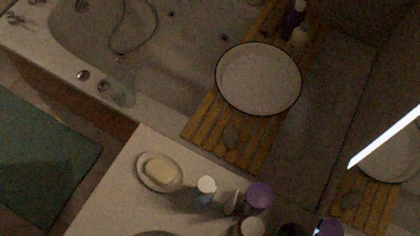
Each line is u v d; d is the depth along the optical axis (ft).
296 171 3.914
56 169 5.481
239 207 2.546
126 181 2.669
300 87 3.889
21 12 4.714
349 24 4.705
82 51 5.769
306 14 4.546
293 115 5.788
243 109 3.733
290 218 2.614
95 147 5.674
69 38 5.349
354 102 4.358
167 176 2.594
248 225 2.242
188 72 6.093
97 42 6.017
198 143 3.899
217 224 2.567
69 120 5.891
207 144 3.900
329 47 4.722
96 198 2.595
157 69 6.085
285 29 4.415
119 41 6.267
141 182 2.674
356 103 4.353
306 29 3.936
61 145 5.661
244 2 4.990
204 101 4.135
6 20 4.639
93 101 4.578
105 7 5.825
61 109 5.973
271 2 4.900
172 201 2.624
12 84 6.136
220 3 5.151
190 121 4.011
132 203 2.598
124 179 2.675
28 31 4.570
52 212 5.164
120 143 5.766
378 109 3.325
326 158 4.002
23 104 5.938
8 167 5.433
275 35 4.635
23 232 5.020
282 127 5.708
